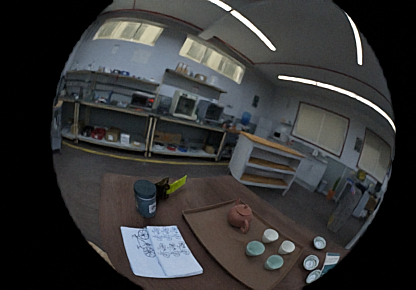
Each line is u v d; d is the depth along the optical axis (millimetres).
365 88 918
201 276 136
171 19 1640
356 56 557
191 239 273
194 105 2383
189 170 2116
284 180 2287
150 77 2069
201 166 2439
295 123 3852
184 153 2353
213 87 2740
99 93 1397
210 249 250
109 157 1292
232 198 581
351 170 1945
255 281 121
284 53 2077
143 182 306
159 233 233
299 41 1402
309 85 2909
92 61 912
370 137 1388
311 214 1512
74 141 811
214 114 2991
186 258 183
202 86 2873
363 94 1133
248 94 3849
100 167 981
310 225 1191
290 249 239
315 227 1115
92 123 1448
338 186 2213
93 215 351
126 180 385
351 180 1823
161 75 2200
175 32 1911
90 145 1147
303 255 200
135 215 259
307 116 3558
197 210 411
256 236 342
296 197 2151
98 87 1309
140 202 260
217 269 175
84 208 295
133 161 1589
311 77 2410
